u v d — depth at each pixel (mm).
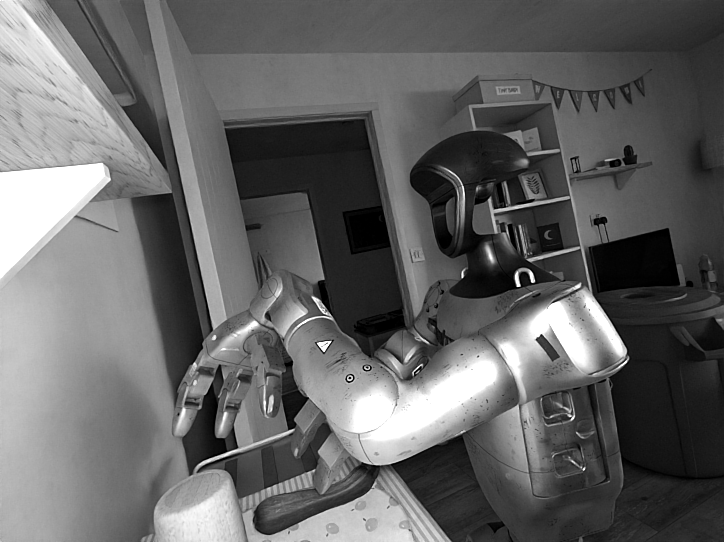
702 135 2986
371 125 2035
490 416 264
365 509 431
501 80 1951
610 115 2646
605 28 2323
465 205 384
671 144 2850
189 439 1010
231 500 382
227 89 1779
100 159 311
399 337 476
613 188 2610
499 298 362
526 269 366
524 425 345
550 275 382
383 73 2064
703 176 2956
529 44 2324
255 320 411
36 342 406
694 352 1323
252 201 5194
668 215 2786
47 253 469
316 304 373
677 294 1509
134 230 900
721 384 1388
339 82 1973
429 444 259
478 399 253
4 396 339
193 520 348
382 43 1975
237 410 455
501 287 376
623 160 2567
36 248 306
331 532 406
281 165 3544
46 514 363
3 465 321
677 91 2915
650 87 2810
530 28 2136
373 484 475
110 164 326
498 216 2224
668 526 1242
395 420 258
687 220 2856
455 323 419
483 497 1561
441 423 255
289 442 700
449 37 2053
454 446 1991
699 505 1299
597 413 346
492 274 402
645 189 2720
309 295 386
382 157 2016
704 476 1403
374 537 385
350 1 1605
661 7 2209
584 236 2489
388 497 444
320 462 411
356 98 2000
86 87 210
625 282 2318
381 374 282
